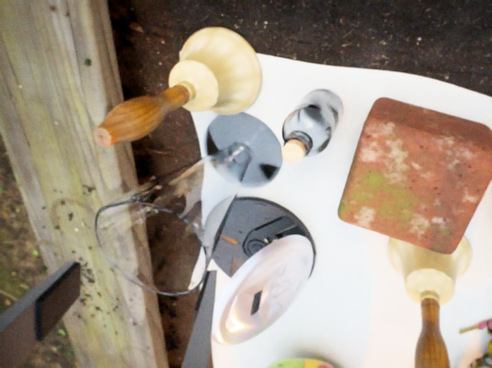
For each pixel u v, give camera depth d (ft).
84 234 1.435
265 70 1.219
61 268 0.565
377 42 1.112
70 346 5.919
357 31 1.107
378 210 1.087
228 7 1.173
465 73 1.085
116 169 1.257
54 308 0.524
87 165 1.278
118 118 0.827
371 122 0.991
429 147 0.971
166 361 1.798
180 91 1.020
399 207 1.066
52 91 1.179
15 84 1.203
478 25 1.024
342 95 1.193
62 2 1.038
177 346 1.993
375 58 1.130
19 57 1.154
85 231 1.426
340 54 1.145
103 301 1.590
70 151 1.269
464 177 0.982
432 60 1.090
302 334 1.715
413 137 0.973
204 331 0.465
